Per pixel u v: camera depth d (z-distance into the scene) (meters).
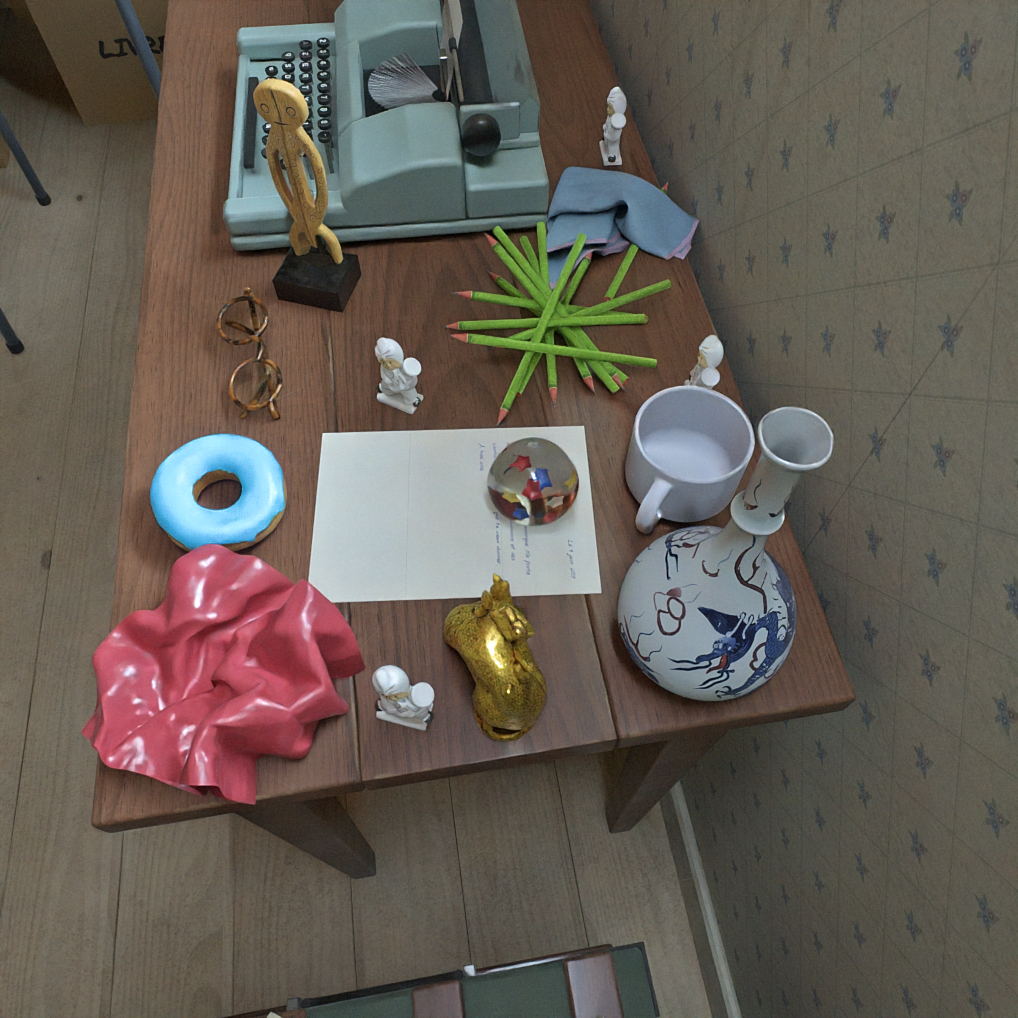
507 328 0.716
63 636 1.348
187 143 0.841
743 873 0.920
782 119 0.589
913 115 0.442
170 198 0.798
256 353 0.672
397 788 1.231
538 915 1.146
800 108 0.562
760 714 0.545
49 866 1.170
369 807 1.216
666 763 0.803
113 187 1.918
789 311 0.619
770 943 0.861
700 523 0.618
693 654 0.482
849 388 0.548
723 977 1.022
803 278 0.590
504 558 0.600
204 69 0.907
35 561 1.417
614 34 0.973
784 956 0.824
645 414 0.600
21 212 1.871
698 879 1.080
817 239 0.563
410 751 0.528
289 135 0.613
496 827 1.205
